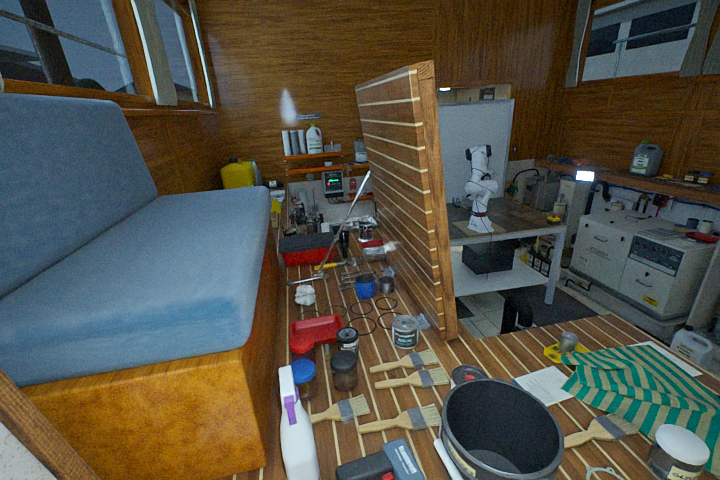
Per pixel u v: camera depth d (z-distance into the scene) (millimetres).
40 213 758
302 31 3081
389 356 1006
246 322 609
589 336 1036
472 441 709
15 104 765
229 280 634
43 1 4736
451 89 6142
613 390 822
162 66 1861
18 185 718
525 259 3821
